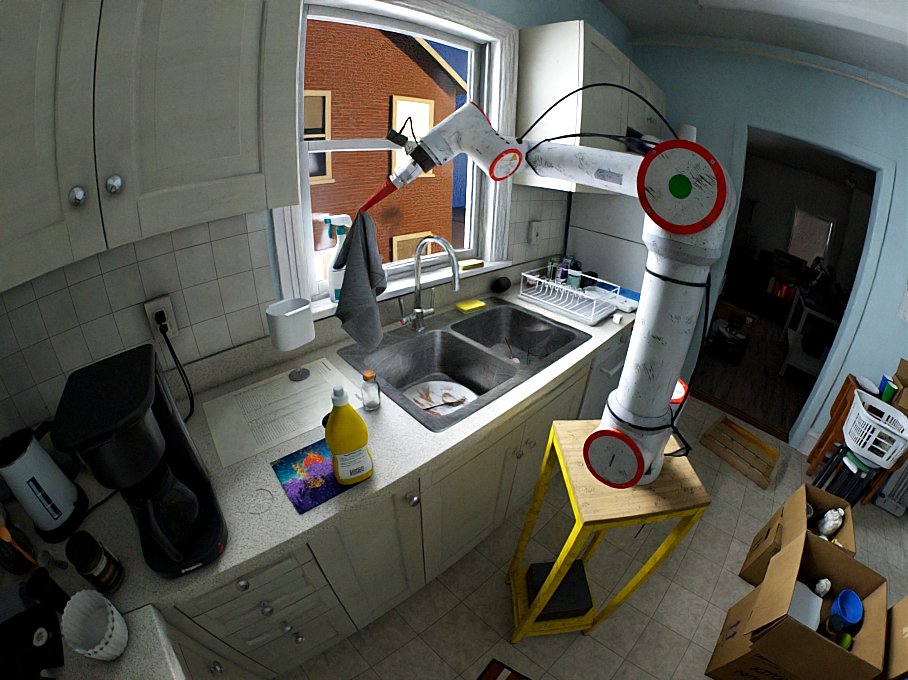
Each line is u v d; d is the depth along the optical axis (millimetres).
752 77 1330
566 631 973
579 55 1055
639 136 1725
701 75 1592
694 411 2291
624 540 1426
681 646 894
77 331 582
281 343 857
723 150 1724
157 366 472
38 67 170
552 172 640
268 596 630
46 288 483
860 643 332
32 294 454
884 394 1063
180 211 487
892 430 808
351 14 825
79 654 200
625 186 538
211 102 440
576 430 821
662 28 1549
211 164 495
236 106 475
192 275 791
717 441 1984
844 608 499
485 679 898
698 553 1285
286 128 560
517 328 1535
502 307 1536
